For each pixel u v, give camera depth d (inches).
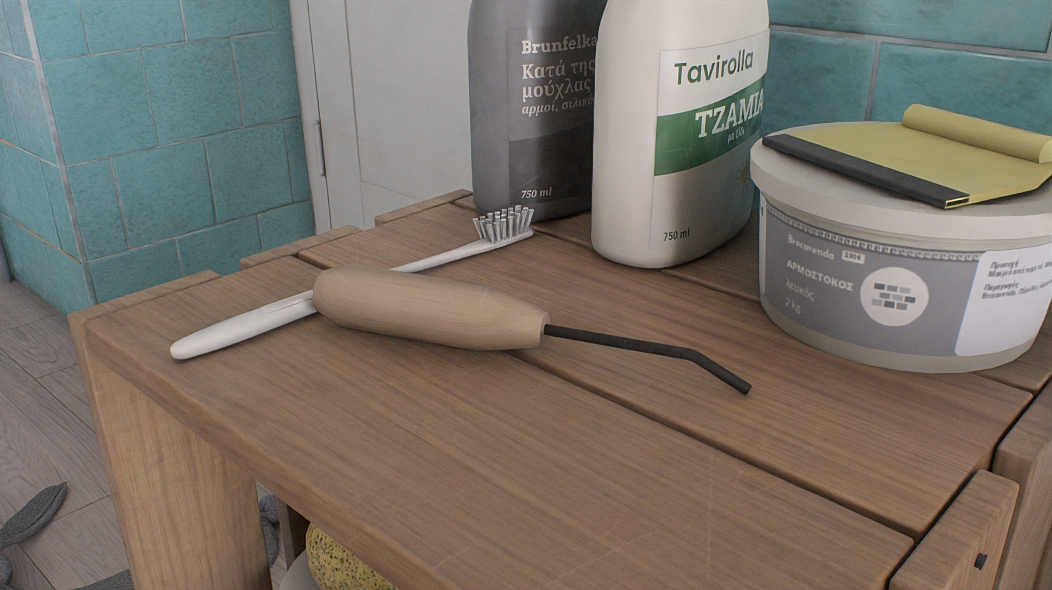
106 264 55.24
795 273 13.29
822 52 18.27
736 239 17.58
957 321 12.29
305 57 60.00
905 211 11.56
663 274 16.06
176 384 12.68
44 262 59.24
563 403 12.13
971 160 13.05
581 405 12.08
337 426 11.66
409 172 56.31
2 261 64.14
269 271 16.34
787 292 13.58
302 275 16.16
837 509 10.04
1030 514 11.68
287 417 11.87
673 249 15.98
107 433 15.46
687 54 14.54
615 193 15.73
